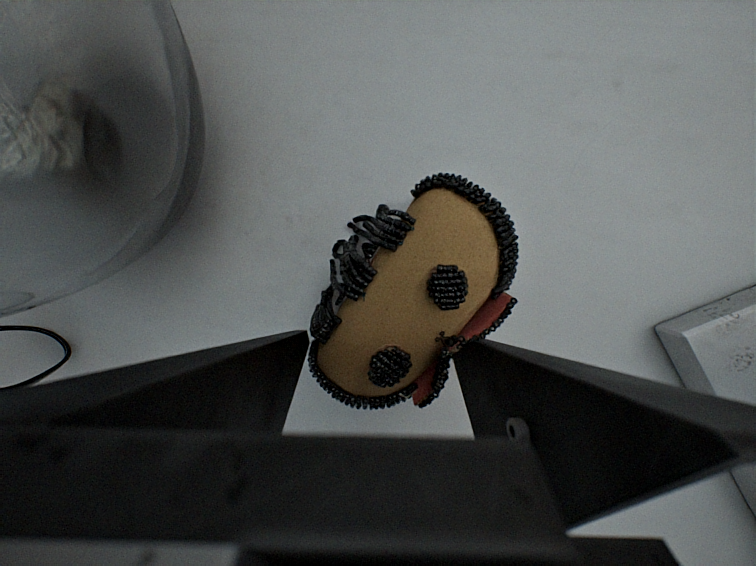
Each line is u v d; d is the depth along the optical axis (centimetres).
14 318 18.6
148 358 17.0
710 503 12.2
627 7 10.4
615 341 12.0
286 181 13.8
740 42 9.9
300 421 15.6
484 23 11.3
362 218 12.9
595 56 10.7
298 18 12.6
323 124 13.0
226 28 13.2
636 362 12.0
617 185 11.2
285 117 13.3
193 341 16.2
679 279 11.3
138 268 16.2
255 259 14.7
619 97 10.8
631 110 10.8
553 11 10.8
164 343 16.6
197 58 13.7
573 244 11.8
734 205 10.6
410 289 9.3
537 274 12.2
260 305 15.0
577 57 10.9
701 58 10.2
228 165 14.2
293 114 13.2
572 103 11.1
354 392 11.2
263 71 13.2
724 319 10.0
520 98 11.4
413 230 9.3
